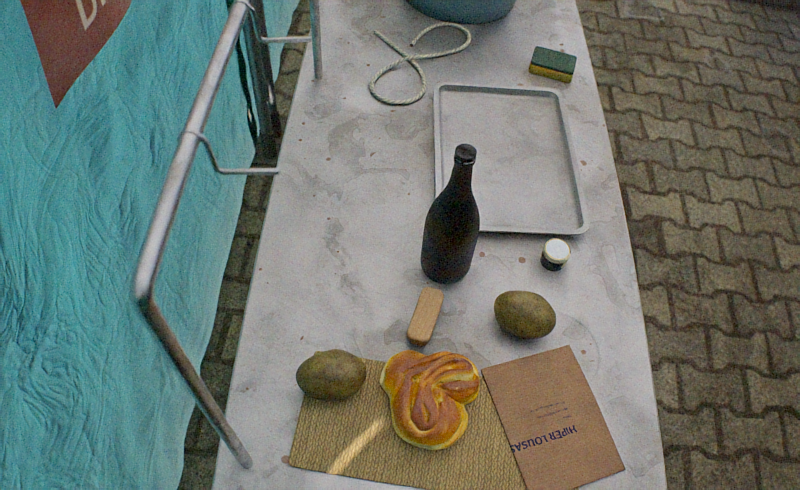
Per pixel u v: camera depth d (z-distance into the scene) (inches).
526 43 54.22
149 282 17.28
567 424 34.06
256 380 35.19
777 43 111.80
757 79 104.10
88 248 41.00
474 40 54.04
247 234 79.34
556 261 39.15
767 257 80.84
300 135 46.36
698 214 84.60
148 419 51.54
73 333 38.03
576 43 54.73
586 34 107.55
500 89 49.31
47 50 26.99
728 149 92.85
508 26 55.59
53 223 35.42
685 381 69.79
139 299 17.13
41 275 33.54
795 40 113.41
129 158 46.03
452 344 37.10
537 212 42.98
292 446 32.90
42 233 34.03
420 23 55.14
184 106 56.29
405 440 32.77
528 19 56.45
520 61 52.66
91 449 40.79
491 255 40.89
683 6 116.17
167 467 56.09
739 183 88.59
